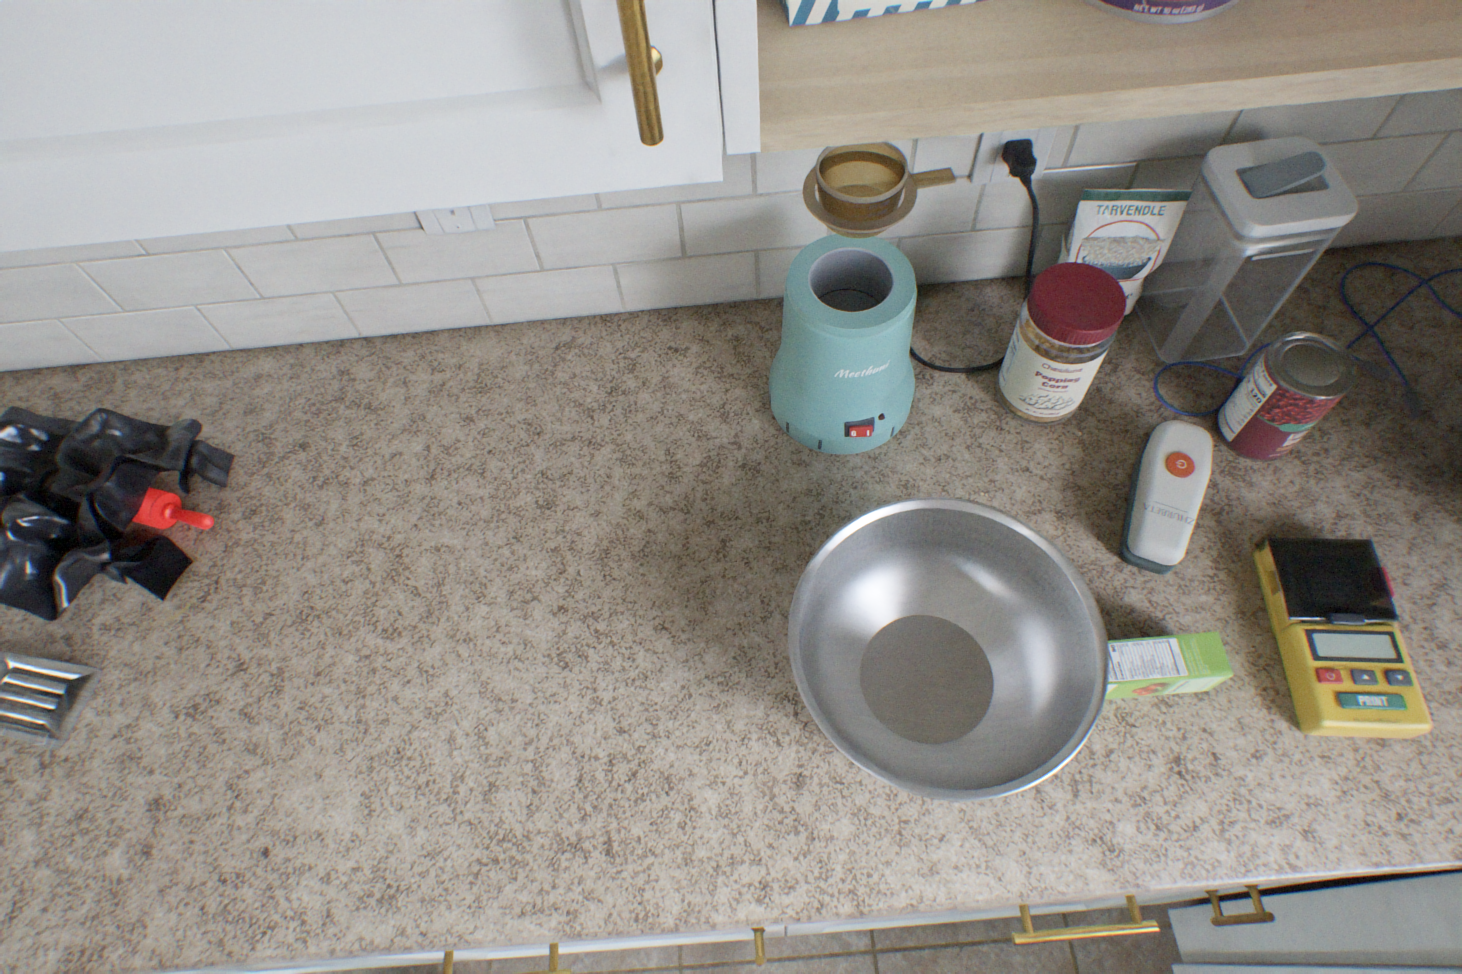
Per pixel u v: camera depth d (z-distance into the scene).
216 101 0.377
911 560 0.779
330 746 0.759
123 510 0.834
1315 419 0.781
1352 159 0.858
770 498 0.856
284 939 0.684
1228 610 0.773
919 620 0.782
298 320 0.954
